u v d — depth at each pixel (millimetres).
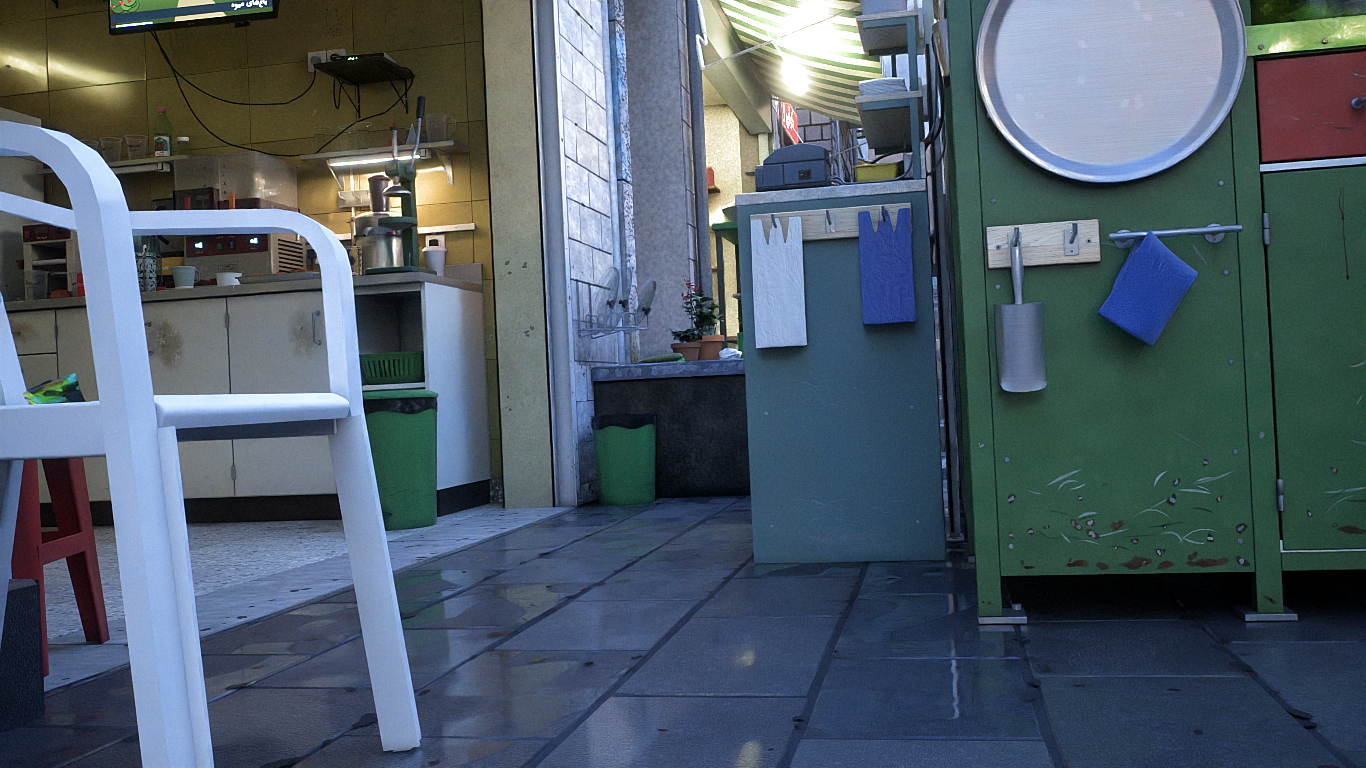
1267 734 1333
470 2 4965
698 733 1453
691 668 1797
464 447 4672
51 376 4683
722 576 2681
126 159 5293
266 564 3267
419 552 3382
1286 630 1851
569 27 4781
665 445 4794
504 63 4638
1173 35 1939
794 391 2820
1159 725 1388
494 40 4646
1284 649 1732
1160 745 1313
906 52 3060
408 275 4351
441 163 4912
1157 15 1944
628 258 5529
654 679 1739
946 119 2731
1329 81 1906
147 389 986
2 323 1472
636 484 4534
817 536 2808
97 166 970
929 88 3112
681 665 1820
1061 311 1989
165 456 990
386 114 5040
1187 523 1948
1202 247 1944
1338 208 1901
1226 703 1465
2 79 5425
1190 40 1934
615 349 5223
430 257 4800
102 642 2215
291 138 5129
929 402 2756
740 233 2847
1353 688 1506
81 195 948
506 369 4632
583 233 4836
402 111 5025
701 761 1342
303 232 1435
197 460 4551
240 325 4516
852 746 1367
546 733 1484
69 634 2331
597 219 5050
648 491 4568
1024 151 1972
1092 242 1964
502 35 4640
